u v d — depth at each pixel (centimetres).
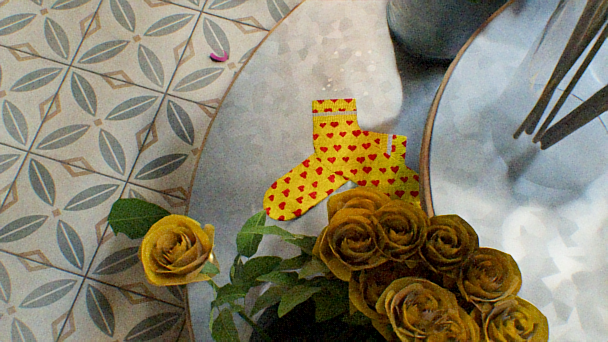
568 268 84.9
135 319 145.9
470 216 86.6
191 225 66.1
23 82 160.3
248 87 127.9
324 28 131.3
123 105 159.0
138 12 165.5
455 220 69.1
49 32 163.9
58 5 165.8
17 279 148.0
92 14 165.2
